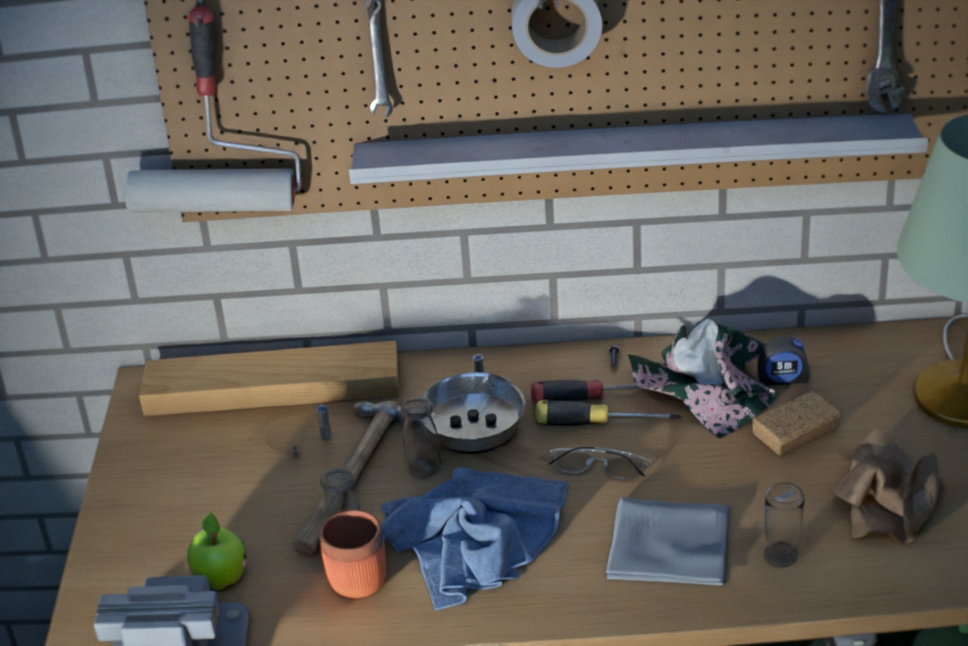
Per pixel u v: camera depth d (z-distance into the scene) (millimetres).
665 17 2148
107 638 1857
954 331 2424
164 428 2349
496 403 2333
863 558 2037
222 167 2266
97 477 2264
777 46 2174
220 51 2165
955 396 2260
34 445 2572
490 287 2415
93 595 2065
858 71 2195
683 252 2386
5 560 2715
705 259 2393
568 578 2047
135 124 2251
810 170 2283
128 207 2232
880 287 2426
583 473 2213
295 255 2378
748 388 2274
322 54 2171
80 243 2359
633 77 2198
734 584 2017
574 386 2329
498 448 2268
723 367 2270
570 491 2184
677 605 1994
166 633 1838
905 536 2059
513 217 2348
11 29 2162
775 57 2183
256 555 2115
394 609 2020
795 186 2325
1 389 2508
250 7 2129
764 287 2423
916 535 2063
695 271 2405
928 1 2135
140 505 2210
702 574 2026
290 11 2134
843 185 2325
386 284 2409
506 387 2330
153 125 2252
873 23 2154
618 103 2220
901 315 2456
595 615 1990
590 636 1961
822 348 2411
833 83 2206
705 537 2083
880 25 2136
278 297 2419
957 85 2208
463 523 2078
